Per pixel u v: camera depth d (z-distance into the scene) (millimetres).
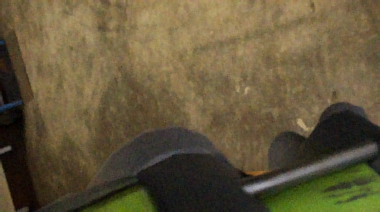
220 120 1107
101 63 1510
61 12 1652
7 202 2309
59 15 1672
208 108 1131
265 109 981
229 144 1103
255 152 1038
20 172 2388
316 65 852
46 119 2046
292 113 925
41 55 1904
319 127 52
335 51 813
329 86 841
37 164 2307
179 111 1231
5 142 2343
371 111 787
